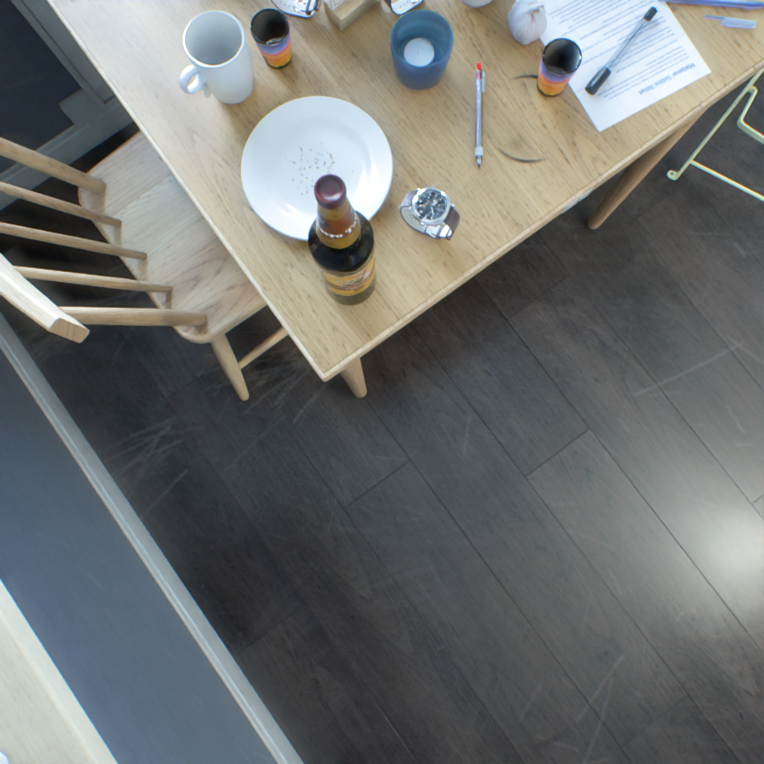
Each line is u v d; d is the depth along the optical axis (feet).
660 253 5.141
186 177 2.698
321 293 2.634
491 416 4.996
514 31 2.681
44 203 3.103
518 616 4.816
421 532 4.895
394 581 4.854
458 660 4.782
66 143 5.052
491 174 2.689
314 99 2.672
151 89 2.747
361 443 4.980
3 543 3.289
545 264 5.138
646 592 4.829
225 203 2.683
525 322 5.083
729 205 5.184
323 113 2.674
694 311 5.082
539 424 4.986
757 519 4.886
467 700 4.748
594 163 2.691
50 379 5.060
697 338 5.056
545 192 2.677
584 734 4.712
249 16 2.783
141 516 4.927
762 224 5.163
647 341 5.057
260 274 2.645
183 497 4.942
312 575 4.865
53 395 4.982
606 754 4.695
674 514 4.896
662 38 2.754
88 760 1.836
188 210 3.657
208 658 4.500
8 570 3.184
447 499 4.923
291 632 4.816
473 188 2.682
